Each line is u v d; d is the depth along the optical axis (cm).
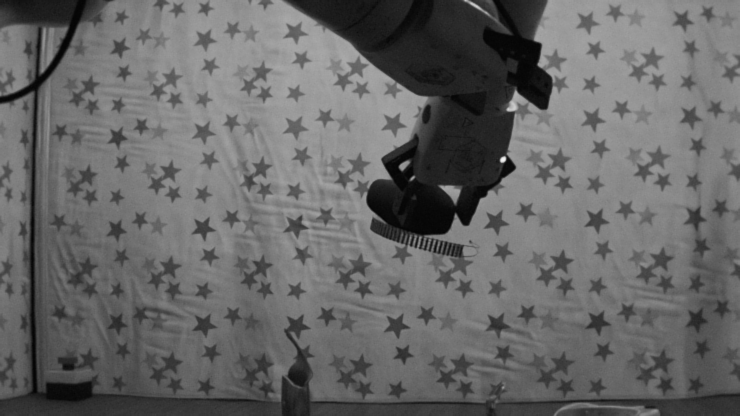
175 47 175.6
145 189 175.0
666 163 158.2
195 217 173.4
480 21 68.9
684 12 159.1
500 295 162.8
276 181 169.9
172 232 173.6
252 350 170.8
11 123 169.1
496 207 163.7
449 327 165.4
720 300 157.2
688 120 157.9
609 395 159.8
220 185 173.8
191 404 163.2
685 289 156.2
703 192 157.5
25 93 67.1
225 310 172.8
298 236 169.5
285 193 169.7
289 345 168.1
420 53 69.0
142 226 174.7
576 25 163.6
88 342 176.4
